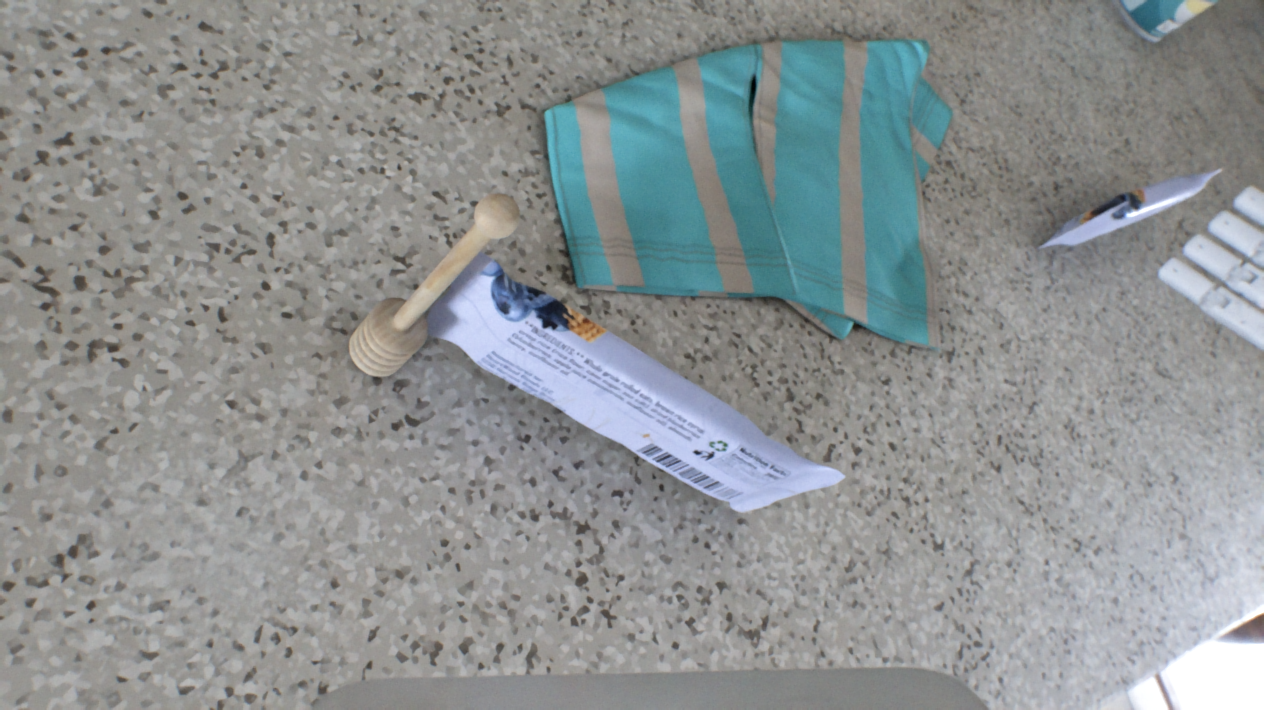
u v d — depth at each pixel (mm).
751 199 472
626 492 378
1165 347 650
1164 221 720
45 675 258
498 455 354
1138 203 585
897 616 430
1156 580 545
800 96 522
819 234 491
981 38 672
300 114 362
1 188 297
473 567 333
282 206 345
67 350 290
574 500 364
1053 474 530
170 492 291
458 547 333
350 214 358
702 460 359
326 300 340
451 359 358
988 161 616
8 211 296
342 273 347
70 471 279
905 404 486
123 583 275
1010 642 462
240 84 354
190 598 283
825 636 404
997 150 627
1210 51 905
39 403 281
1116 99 754
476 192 392
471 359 363
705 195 457
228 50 356
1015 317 567
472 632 324
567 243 406
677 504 388
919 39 627
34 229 298
